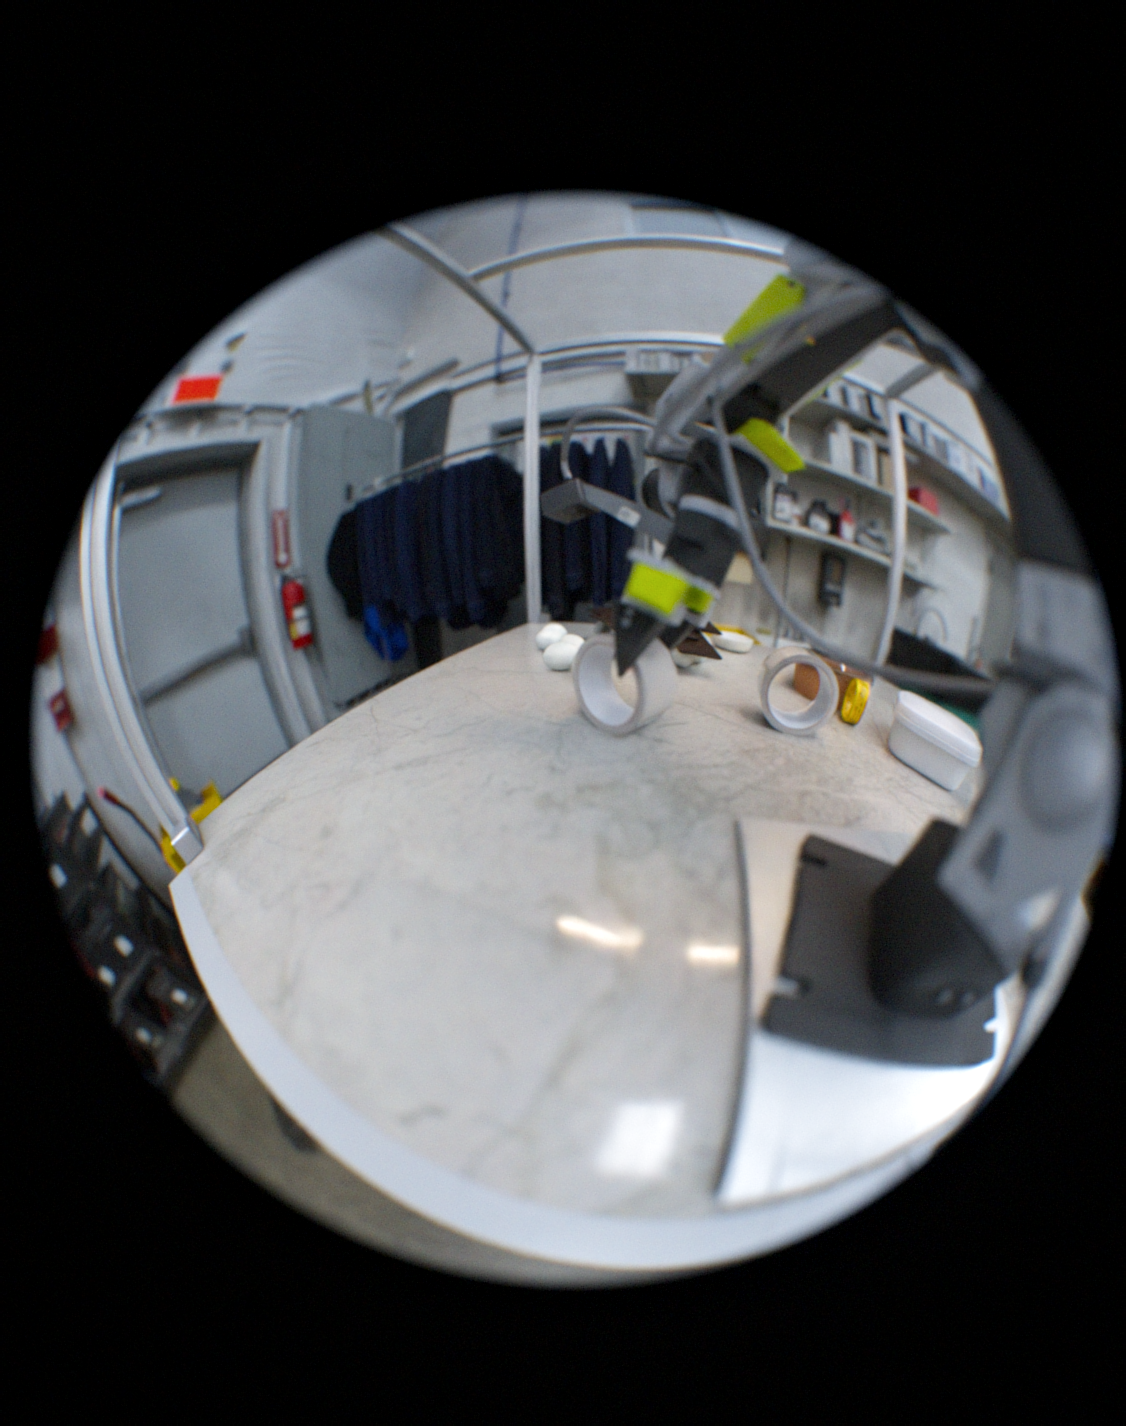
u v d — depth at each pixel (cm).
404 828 18.5
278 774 22.4
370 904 13.2
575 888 15.3
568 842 18.2
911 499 65.5
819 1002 6.9
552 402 113.4
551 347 38.0
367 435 98.4
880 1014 5.1
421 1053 7.1
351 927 11.7
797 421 78.7
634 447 123.4
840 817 18.2
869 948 8.1
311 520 96.5
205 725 82.6
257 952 8.1
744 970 10.4
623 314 60.6
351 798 20.6
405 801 20.8
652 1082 6.6
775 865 14.7
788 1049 6.1
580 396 108.2
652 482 21.2
